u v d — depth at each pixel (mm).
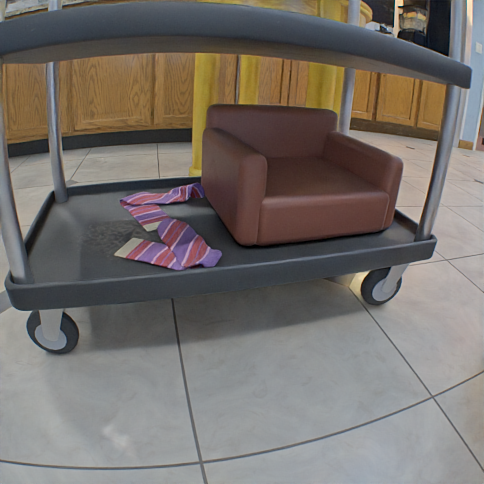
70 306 452
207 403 489
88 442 395
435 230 1113
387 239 665
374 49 400
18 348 528
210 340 614
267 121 742
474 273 861
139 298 480
